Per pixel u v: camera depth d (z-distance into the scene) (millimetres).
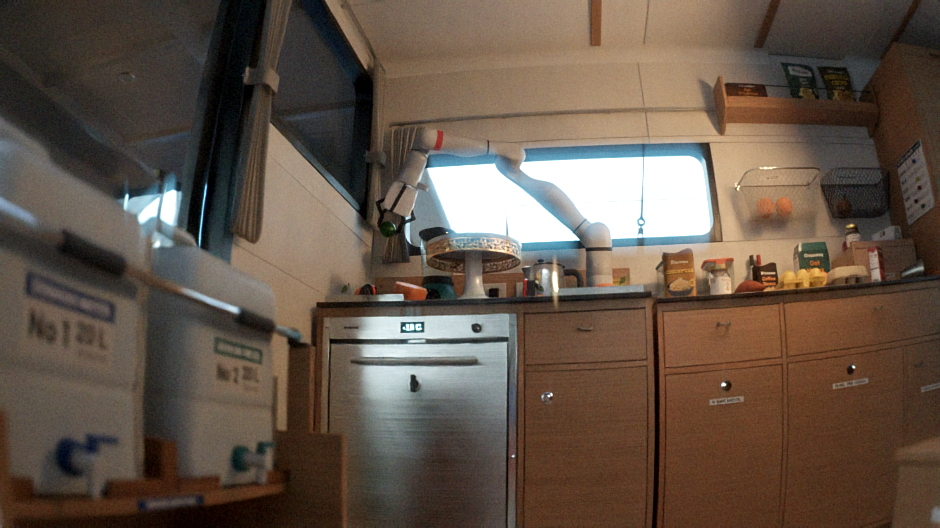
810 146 2227
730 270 2173
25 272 457
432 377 1707
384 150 2556
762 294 1680
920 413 1457
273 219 1598
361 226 2328
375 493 1646
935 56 1742
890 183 2042
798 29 2142
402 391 1711
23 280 453
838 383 1565
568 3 2188
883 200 2099
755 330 1671
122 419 589
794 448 1548
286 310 1651
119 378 595
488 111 2518
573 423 1608
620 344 1640
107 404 566
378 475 1659
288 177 1698
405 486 1638
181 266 779
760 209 2092
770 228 2181
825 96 2266
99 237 578
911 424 1457
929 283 1561
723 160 2286
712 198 2253
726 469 1580
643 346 1627
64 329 510
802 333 1635
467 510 1591
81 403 522
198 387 761
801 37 2193
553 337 1679
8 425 406
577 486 1559
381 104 2495
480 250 1969
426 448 1657
